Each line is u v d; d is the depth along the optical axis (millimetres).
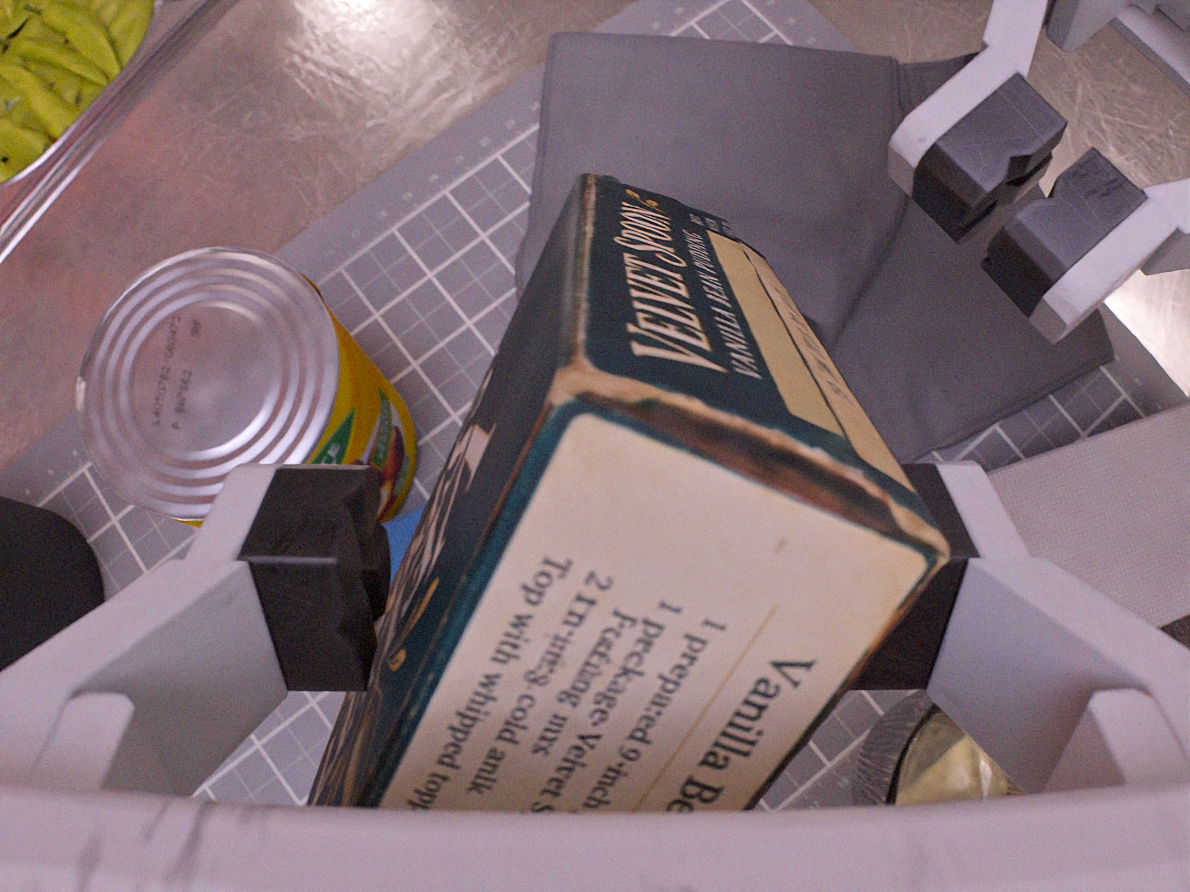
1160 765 58
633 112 352
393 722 77
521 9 382
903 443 327
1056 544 282
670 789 78
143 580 78
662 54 355
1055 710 74
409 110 372
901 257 344
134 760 64
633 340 72
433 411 339
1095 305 110
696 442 65
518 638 71
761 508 66
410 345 345
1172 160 356
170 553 330
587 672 72
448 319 347
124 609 74
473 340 344
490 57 377
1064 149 358
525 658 72
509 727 75
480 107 368
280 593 83
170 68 383
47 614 288
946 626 85
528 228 347
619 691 73
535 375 74
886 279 342
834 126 345
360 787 80
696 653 72
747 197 336
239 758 311
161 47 384
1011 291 116
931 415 329
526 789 78
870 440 80
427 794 78
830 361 101
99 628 72
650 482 65
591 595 69
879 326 338
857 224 325
